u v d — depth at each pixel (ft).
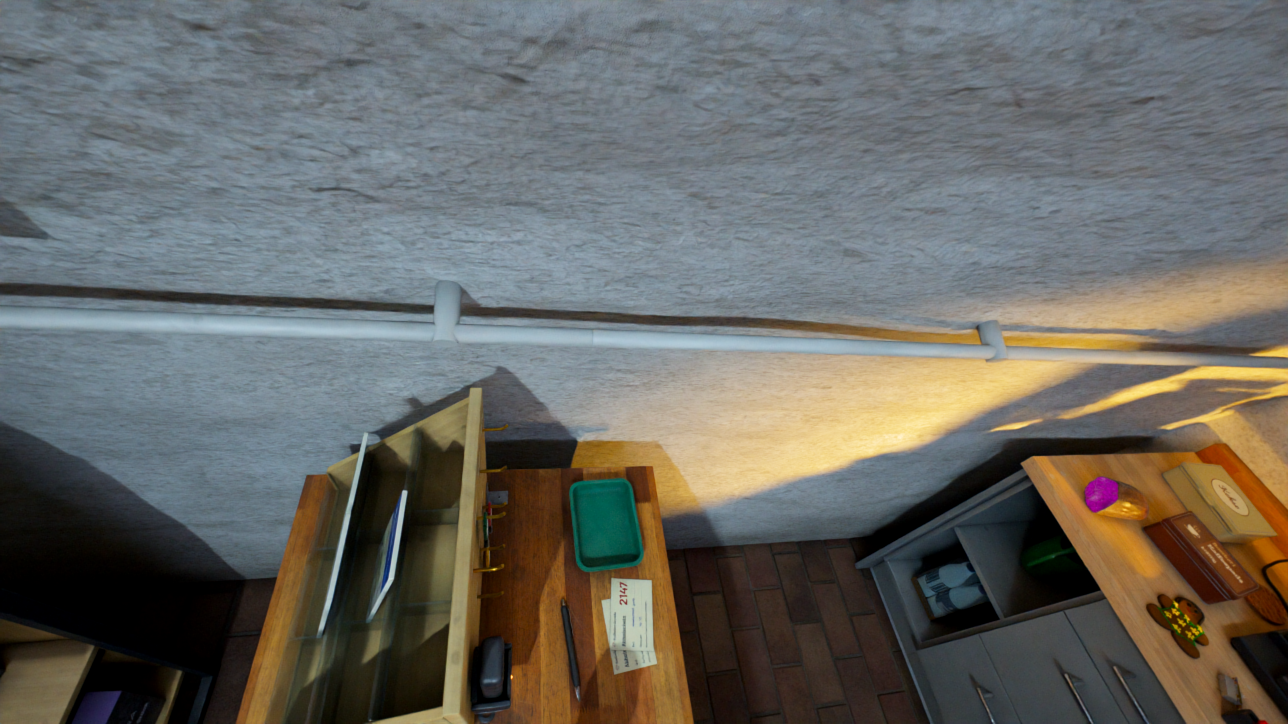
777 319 2.247
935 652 5.236
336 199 1.232
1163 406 4.230
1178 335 2.552
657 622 2.687
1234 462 4.385
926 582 5.716
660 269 1.670
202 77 0.829
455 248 1.493
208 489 3.598
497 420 3.177
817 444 4.127
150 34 0.740
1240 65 0.825
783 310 2.148
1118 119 0.965
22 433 2.722
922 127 0.993
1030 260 1.674
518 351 2.404
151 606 4.768
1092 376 3.242
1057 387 3.438
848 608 6.130
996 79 0.837
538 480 3.038
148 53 0.775
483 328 1.666
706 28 0.738
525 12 0.699
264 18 0.714
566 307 1.973
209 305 1.812
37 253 1.421
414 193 1.216
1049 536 5.296
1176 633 3.408
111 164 1.058
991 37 0.743
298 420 2.860
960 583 5.395
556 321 2.134
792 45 0.764
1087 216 1.430
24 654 3.187
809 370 2.855
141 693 4.049
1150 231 1.500
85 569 4.392
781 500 5.264
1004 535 5.188
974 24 0.719
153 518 3.879
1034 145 1.072
